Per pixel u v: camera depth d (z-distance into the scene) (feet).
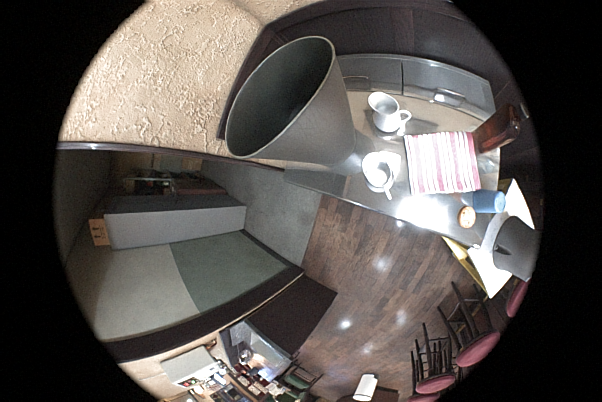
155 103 0.620
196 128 1.029
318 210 4.423
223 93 1.092
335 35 0.984
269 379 2.258
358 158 1.301
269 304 3.074
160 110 0.684
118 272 1.373
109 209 1.775
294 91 0.999
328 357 3.976
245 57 1.045
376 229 3.452
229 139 0.860
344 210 3.966
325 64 0.663
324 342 4.159
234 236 5.730
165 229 3.440
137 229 2.544
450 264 2.137
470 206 0.669
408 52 0.785
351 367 3.268
